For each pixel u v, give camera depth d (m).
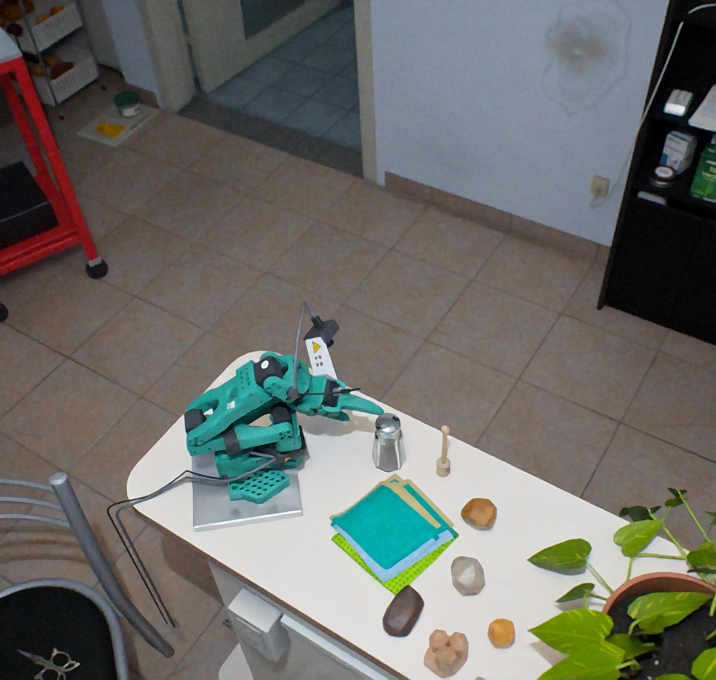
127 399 2.481
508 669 1.022
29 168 3.291
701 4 1.907
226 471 1.165
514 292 2.689
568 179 2.613
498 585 1.095
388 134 2.907
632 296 2.506
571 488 2.197
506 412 2.373
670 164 2.247
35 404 2.487
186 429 1.089
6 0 3.488
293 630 1.195
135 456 2.342
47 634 1.526
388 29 2.611
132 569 2.110
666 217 2.256
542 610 1.070
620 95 2.327
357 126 3.361
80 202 3.128
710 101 2.084
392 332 2.602
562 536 1.137
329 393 1.035
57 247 2.664
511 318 2.614
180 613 2.025
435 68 2.611
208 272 2.832
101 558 1.427
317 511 1.184
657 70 1.996
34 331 2.690
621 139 2.416
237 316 2.685
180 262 2.873
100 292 2.795
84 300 2.774
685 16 1.879
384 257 2.836
